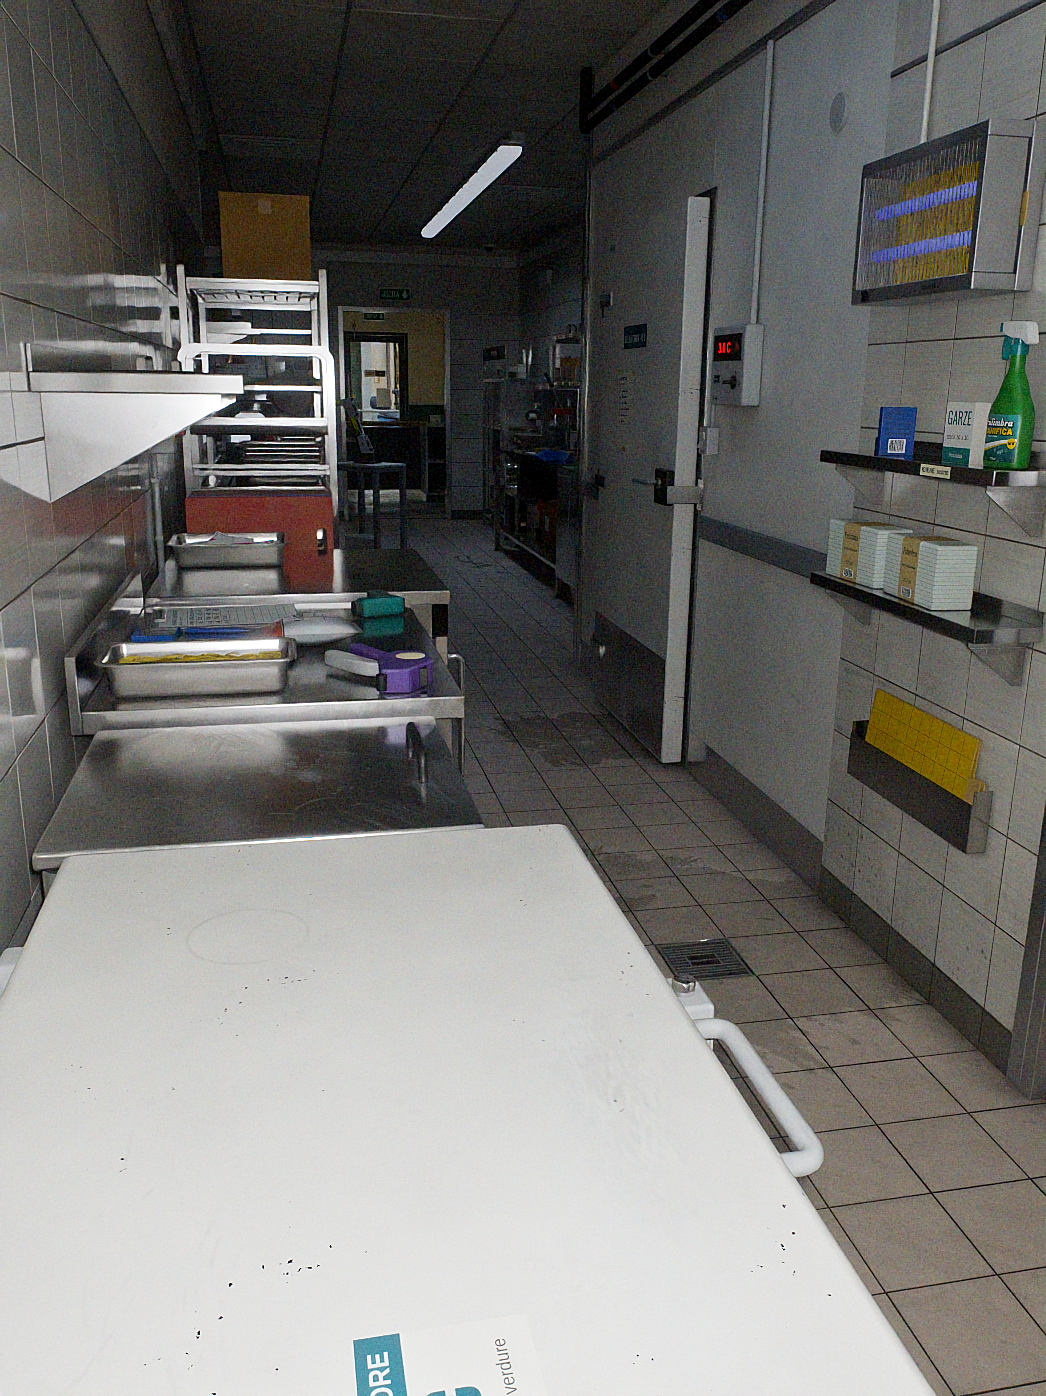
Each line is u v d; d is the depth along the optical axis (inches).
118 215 108.85
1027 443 83.75
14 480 61.95
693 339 153.87
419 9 167.86
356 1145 31.97
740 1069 95.05
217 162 286.83
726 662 152.40
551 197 328.09
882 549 102.31
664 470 159.04
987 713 94.99
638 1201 29.93
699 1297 26.79
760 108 134.45
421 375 684.63
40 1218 29.02
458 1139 32.29
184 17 173.07
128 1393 24.04
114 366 101.76
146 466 122.33
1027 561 89.02
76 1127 32.57
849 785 119.21
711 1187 30.49
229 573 118.89
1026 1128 87.95
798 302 126.86
